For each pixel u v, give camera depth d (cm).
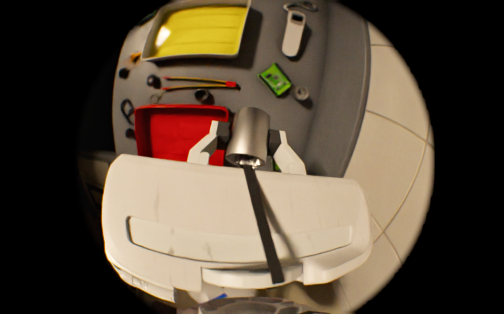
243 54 28.7
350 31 17.5
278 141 12.1
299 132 39.6
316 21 24.4
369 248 7.0
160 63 25.8
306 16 23.6
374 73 17.0
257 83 32.5
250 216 7.6
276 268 5.2
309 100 35.8
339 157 27.5
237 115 12.3
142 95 28.5
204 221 6.8
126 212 5.6
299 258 6.8
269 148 12.5
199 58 27.6
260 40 27.3
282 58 30.1
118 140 32.1
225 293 33.6
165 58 23.8
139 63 23.8
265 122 12.1
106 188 5.6
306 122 38.5
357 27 14.6
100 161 40.6
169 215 6.4
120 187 6.1
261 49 28.5
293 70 31.7
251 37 26.7
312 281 5.9
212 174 8.2
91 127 79.6
